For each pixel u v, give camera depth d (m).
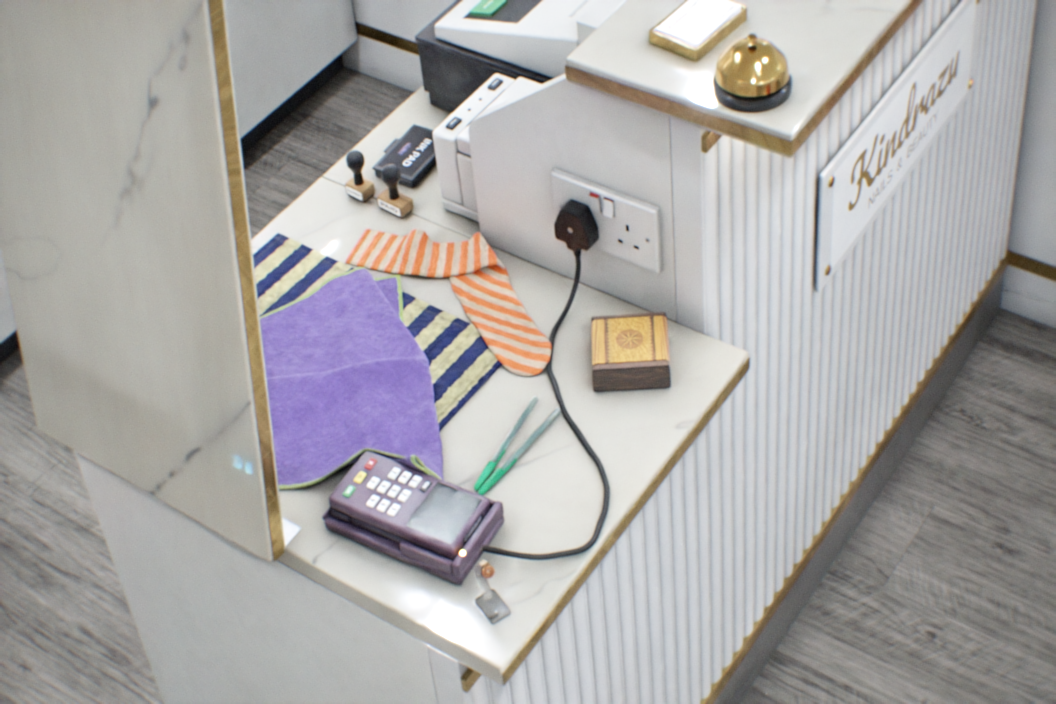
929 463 2.858
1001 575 2.678
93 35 1.566
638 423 1.909
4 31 1.649
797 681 2.575
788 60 1.809
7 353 3.260
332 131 3.686
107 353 1.806
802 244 2.162
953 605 2.647
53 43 1.609
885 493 2.821
